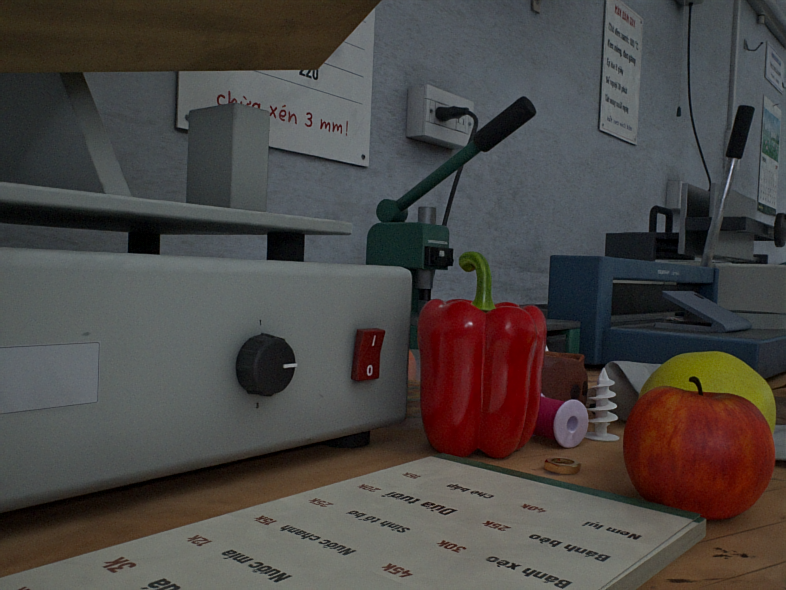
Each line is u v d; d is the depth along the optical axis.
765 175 2.743
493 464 0.431
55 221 0.442
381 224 0.882
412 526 0.296
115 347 0.308
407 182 1.056
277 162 0.860
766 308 1.274
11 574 0.255
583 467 0.433
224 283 0.351
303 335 0.394
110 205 0.335
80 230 0.676
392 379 0.457
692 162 2.071
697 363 0.414
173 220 0.378
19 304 0.276
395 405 0.460
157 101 0.732
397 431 0.508
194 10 0.396
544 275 1.403
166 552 0.259
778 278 1.262
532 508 0.325
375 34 0.985
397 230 0.868
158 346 0.324
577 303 0.888
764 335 0.877
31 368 0.280
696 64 2.053
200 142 0.482
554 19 1.381
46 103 0.429
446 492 0.343
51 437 0.289
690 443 0.330
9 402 0.275
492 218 1.244
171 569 0.245
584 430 0.486
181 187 0.759
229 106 0.463
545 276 1.407
